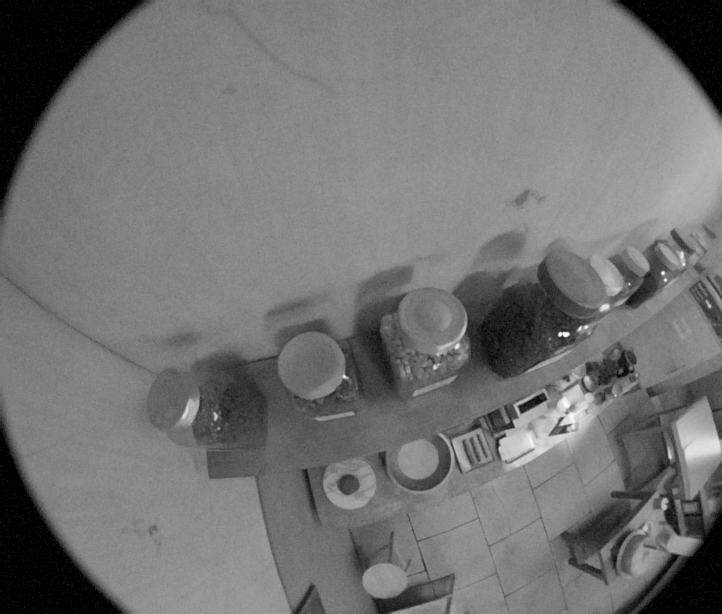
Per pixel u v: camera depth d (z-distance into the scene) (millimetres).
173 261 214
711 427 782
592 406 1101
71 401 169
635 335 1610
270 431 390
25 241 78
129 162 112
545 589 940
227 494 478
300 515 829
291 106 138
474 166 229
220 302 298
